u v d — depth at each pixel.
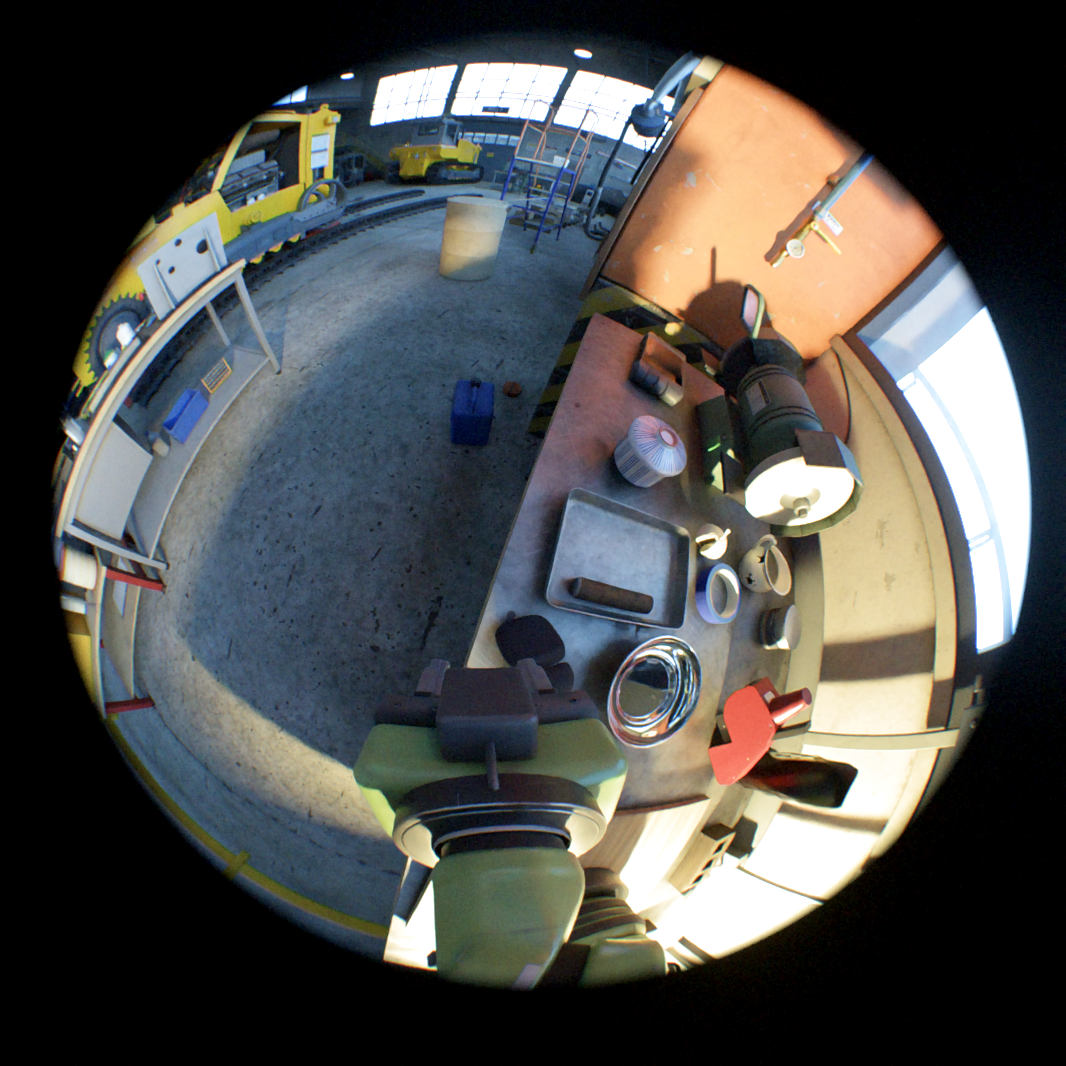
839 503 0.272
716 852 0.146
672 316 0.675
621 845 0.176
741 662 0.354
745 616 0.388
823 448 0.229
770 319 0.519
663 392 0.487
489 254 1.742
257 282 1.229
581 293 0.610
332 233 1.734
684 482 0.444
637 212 0.405
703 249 0.435
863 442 0.367
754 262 0.393
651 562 0.363
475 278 1.928
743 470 0.376
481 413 1.126
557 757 0.067
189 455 0.640
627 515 0.369
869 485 0.342
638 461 0.348
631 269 0.576
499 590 0.299
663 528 0.379
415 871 0.107
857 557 0.344
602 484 0.389
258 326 0.763
